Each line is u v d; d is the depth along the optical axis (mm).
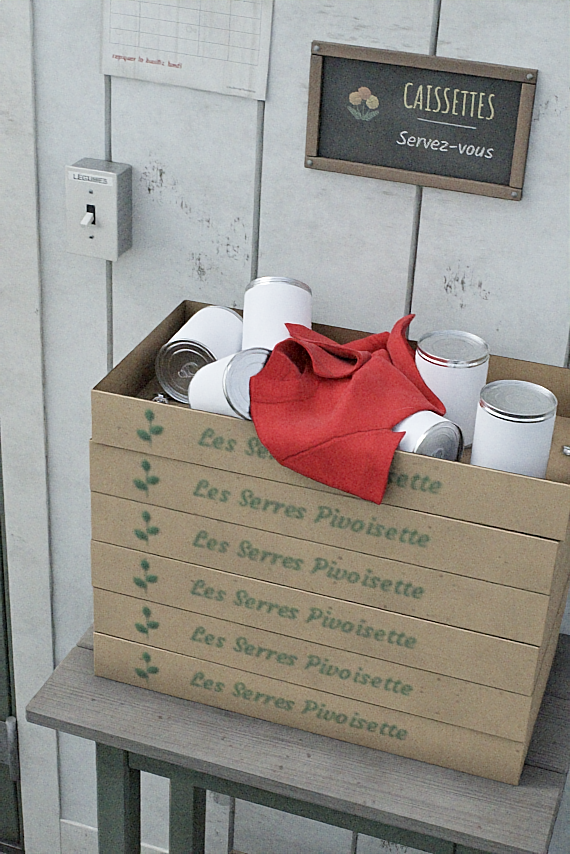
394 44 1560
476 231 1625
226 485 1500
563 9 1482
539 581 1423
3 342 1914
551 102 1530
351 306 1721
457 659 1498
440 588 1467
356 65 1581
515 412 1400
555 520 1390
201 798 2050
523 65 1522
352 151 1628
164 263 1783
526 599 1438
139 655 1650
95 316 1853
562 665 1751
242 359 1456
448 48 1541
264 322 1601
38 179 1790
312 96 1608
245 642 1588
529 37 1507
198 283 1779
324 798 1537
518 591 1437
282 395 1460
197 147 1696
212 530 1533
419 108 1578
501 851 1486
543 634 1451
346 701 1578
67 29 1684
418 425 1431
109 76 1704
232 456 1479
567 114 1530
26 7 1682
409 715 1558
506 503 1399
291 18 1586
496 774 1554
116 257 1744
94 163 1730
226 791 1670
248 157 1679
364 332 1665
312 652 1562
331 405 1481
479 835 1487
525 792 1545
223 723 1623
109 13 1654
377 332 1725
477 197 1606
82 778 2255
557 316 1637
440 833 1503
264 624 1566
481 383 1523
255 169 1685
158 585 1593
